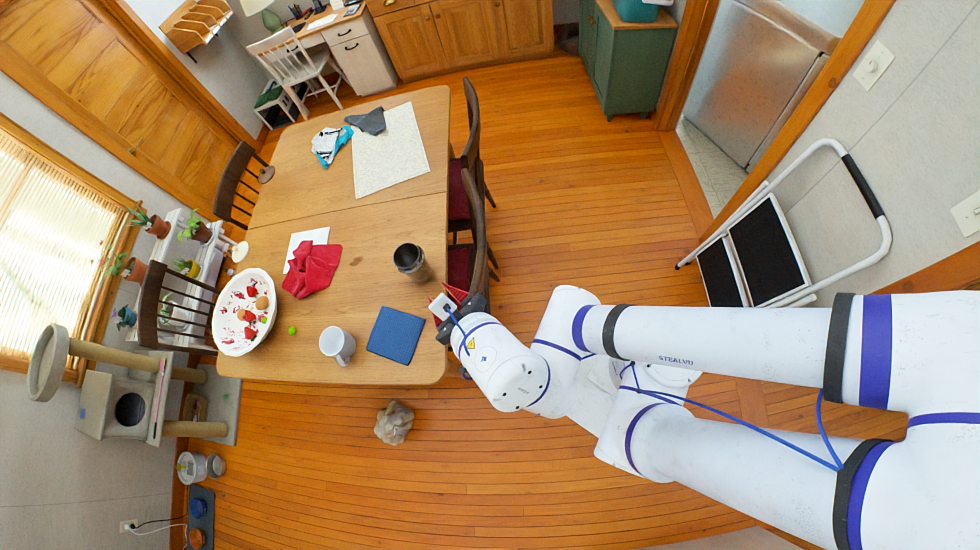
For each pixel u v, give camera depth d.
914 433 0.140
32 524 0.664
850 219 0.644
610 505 1.198
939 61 0.312
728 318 0.331
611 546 1.121
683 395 0.629
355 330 0.944
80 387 1.065
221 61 2.161
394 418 1.321
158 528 1.271
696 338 0.355
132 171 1.494
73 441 0.981
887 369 0.169
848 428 1.042
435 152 1.169
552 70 2.350
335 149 1.280
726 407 1.252
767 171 0.968
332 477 1.454
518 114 2.200
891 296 0.190
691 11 1.186
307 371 0.918
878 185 0.537
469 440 1.433
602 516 1.185
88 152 1.207
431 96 1.317
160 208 1.702
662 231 1.662
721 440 0.359
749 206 1.018
